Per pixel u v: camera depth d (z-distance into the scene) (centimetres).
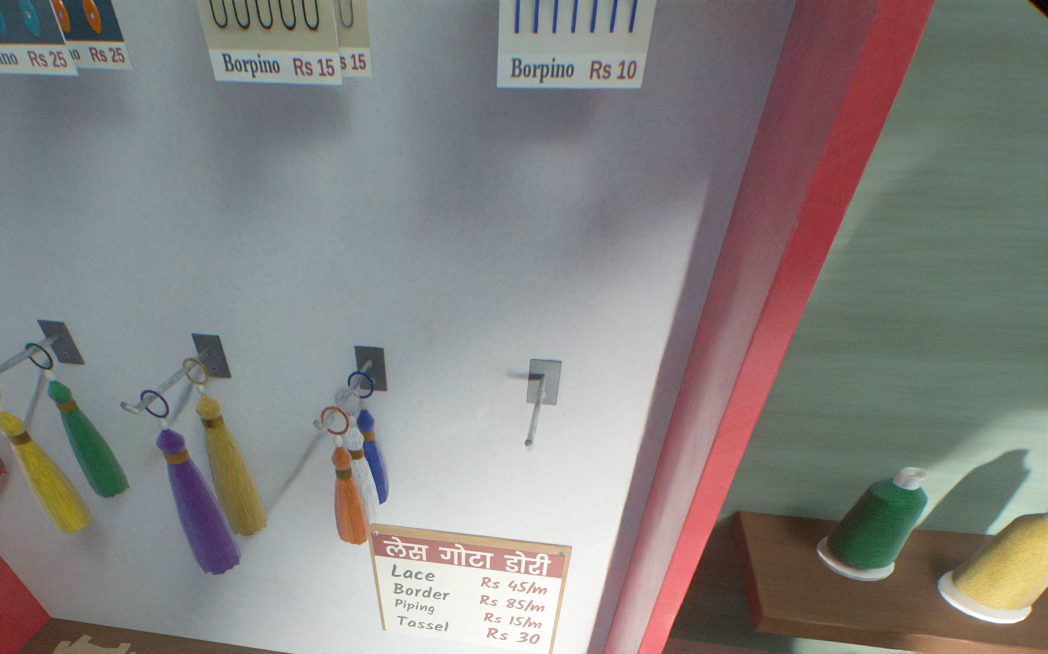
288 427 50.9
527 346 41.8
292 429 50.9
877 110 20.5
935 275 34.5
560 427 45.9
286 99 34.2
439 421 47.6
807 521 47.1
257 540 62.3
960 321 35.9
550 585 58.3
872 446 42.4
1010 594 38.0
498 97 32.3
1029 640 38.1
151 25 33.1
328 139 35.1
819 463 44.0
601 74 25.2
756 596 41.5
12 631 76.4
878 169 31.6
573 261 37.3
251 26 26.3
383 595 64.3
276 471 54.8
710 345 34.1
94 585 74.4
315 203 37.7
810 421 41.9
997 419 39.6
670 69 30.3
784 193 25.0
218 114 35.4
